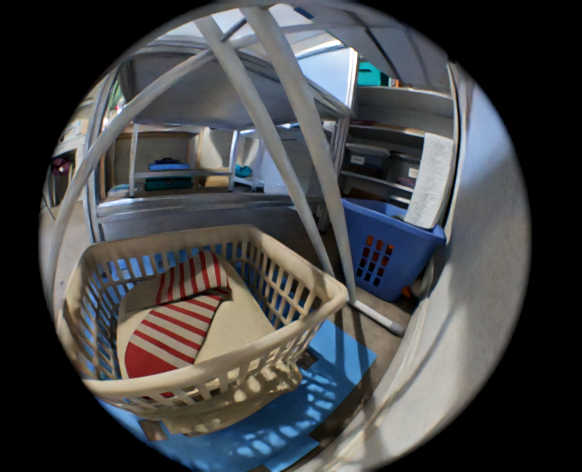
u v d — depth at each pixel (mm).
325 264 375
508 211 69
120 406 55
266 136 170
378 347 343
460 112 441
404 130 798
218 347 194
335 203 187
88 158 75
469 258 182
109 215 318
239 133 1630
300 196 237
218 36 76
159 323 183
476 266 141
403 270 448
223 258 363
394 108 1002
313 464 86
